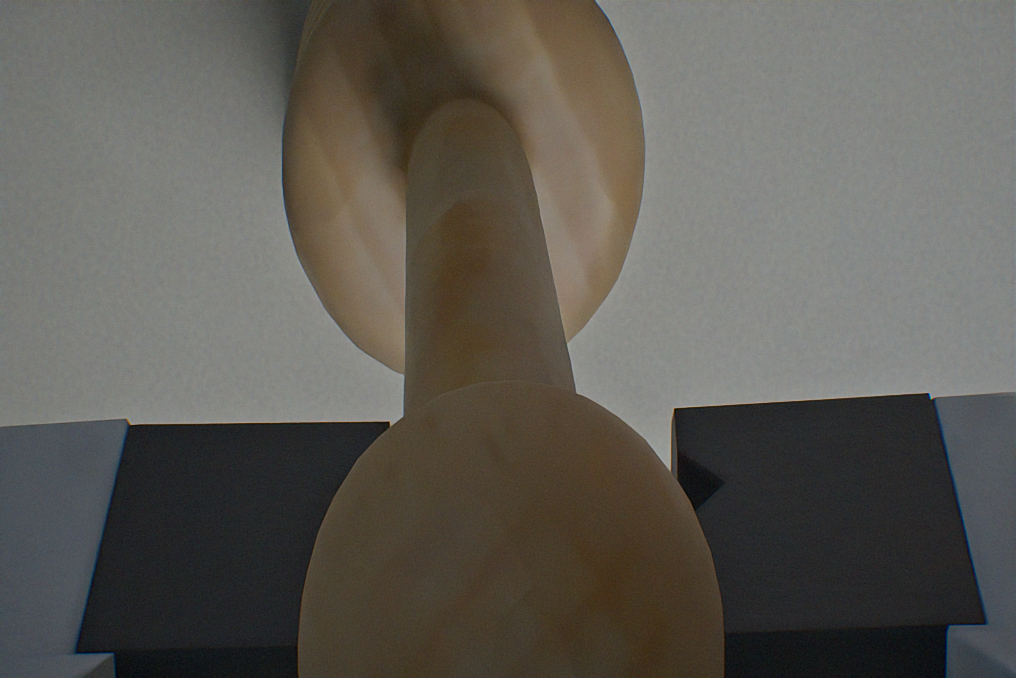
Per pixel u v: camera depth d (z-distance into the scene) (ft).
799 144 0.613
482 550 0.253
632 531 0.257
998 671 0.295
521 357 0.330
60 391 0.614
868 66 0.611
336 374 0.616
